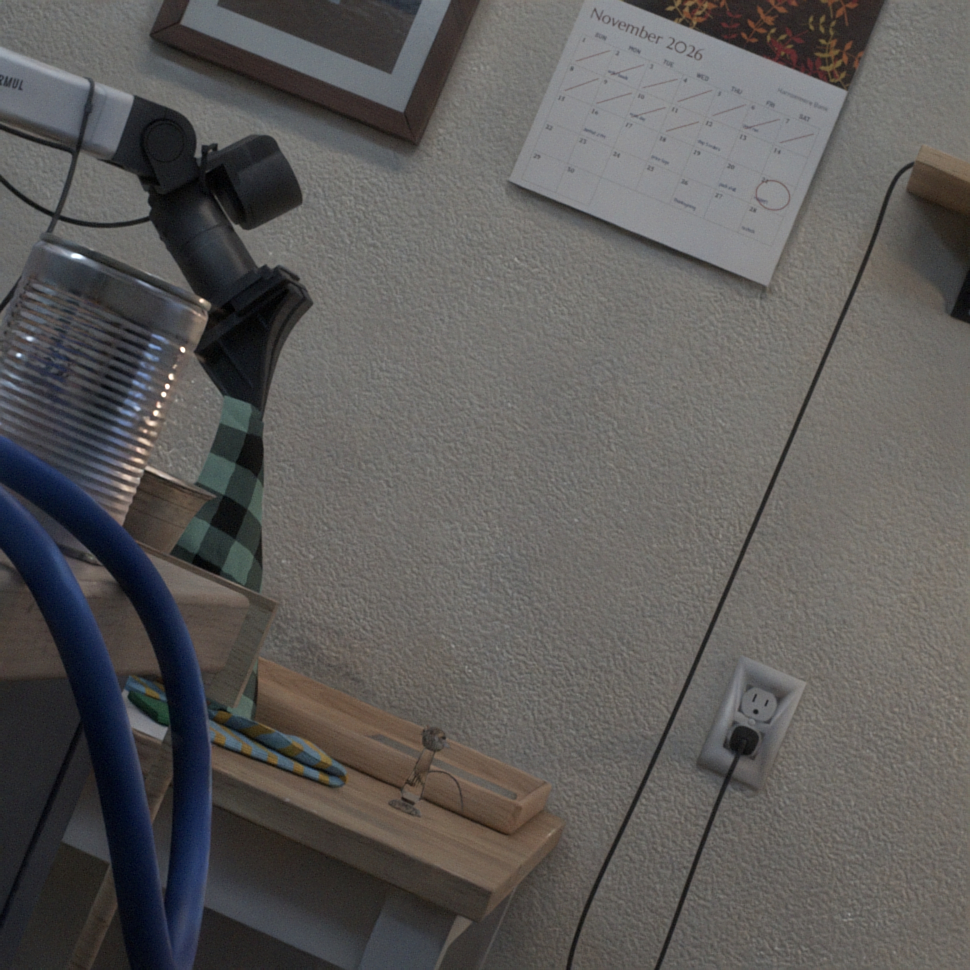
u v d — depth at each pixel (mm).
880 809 2617
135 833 840
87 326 1008
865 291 2645
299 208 2711
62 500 963
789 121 2652
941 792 2612
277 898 1947
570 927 2644
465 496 2677
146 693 2140
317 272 2705
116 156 2184
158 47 2735
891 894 2612
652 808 2641
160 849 1959
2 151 2747
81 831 1966
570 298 2676
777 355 2651
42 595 845
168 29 2710
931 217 2642
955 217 2639
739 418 2652
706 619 2645
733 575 2587
